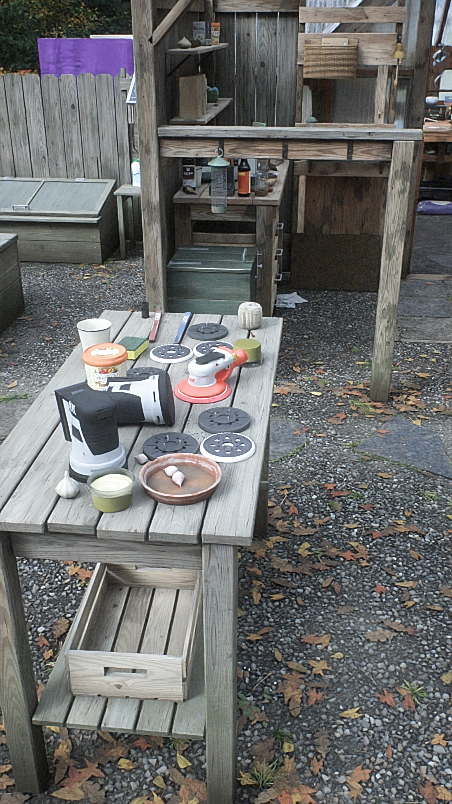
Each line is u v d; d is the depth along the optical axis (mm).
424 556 2701
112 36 7660
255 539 2783
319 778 1907
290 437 3456
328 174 5112
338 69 4773
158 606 2070
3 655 1664
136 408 1774
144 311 2472
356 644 2318
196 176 4192
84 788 1873
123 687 1782
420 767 1933
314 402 3795
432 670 2223
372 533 2820
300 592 2527
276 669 2227
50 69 6309
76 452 1597
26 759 1808
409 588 2541
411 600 2491
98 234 5830
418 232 6847
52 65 6288
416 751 1976
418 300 5157
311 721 2062
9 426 3548
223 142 3349
